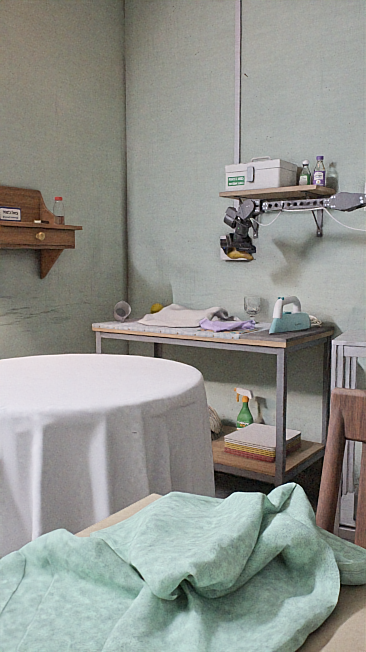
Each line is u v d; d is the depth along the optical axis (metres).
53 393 1.434
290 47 2.606
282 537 0.597
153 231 3.139
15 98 2.578
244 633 0.524
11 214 2.320
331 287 2.595
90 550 0.592
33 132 2.670
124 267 3.241
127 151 3.194
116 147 3.130
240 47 2.740
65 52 2.799
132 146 3.171
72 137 2.868
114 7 3.054
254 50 2.708
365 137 2.451
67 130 2.839
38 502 1.277
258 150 2.741
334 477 0.957
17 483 1.315
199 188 2.947
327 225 2.581
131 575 0.582
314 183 2.496
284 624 0.520
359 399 0.941
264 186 2.514
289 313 2.402
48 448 1.288
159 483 1.431
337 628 0.542
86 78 2.921
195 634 0.512
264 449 2.422
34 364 1.843
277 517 0.632
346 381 2.350
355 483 2.613
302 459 2.450
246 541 0.588
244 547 0.582
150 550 0.587
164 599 0.563
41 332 2.780
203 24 2.851
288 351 2.258
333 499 0.957
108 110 3.064
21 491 1.320
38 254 2.738
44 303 2.785
